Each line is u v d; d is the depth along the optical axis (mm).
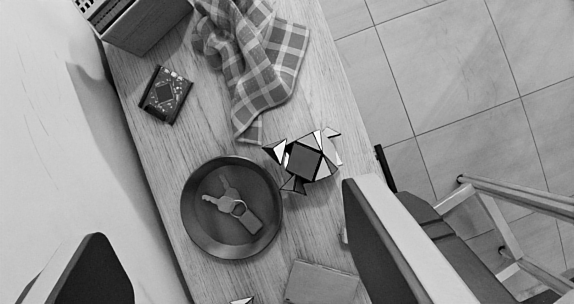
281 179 460
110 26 369
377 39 1219
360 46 1225
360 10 1219
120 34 391
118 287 66
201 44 444
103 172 406
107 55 474
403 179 1231
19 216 263
